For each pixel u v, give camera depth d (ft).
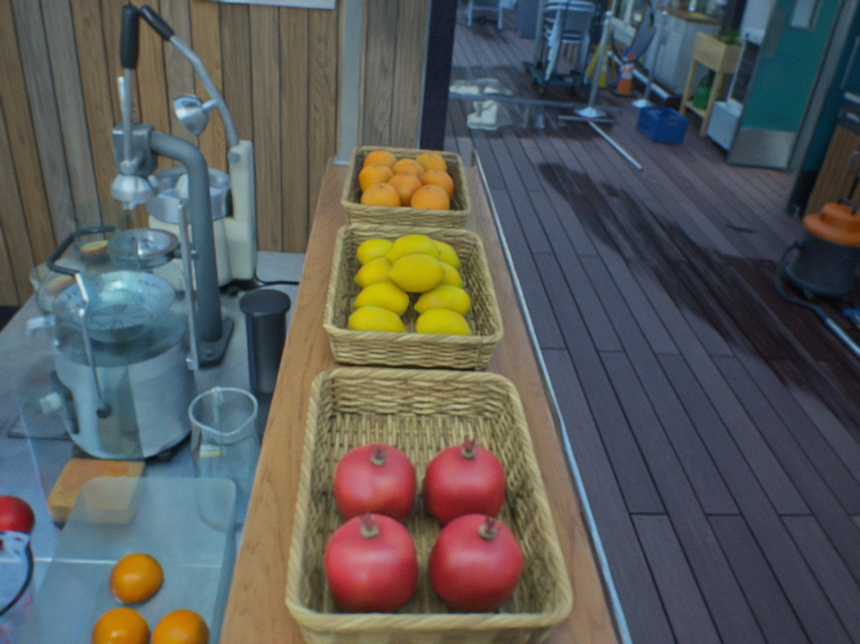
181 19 7.704
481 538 2.046
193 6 7.641
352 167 4.822
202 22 7.734
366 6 7.740
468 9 39.315
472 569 1.987
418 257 3.403
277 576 2.199
